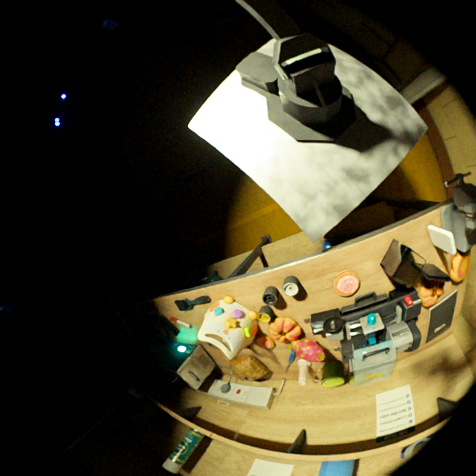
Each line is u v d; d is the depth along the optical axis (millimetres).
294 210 332
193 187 1424
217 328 423
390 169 206
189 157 1338
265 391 514
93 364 1206
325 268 367
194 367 608
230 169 1229
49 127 5476
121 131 1618
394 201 545
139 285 2491
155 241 1895
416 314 200
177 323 736
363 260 317
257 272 467
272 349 530
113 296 3574
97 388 714
